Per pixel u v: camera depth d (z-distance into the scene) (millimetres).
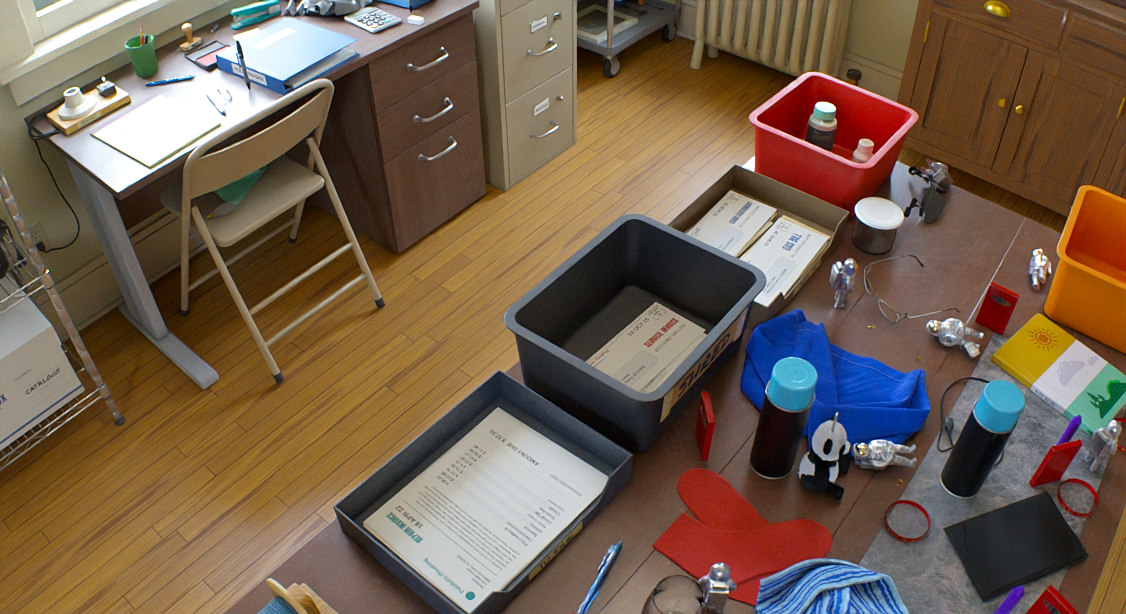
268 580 977
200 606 1909
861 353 1445
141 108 2110
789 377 1149
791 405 1153
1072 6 2308
